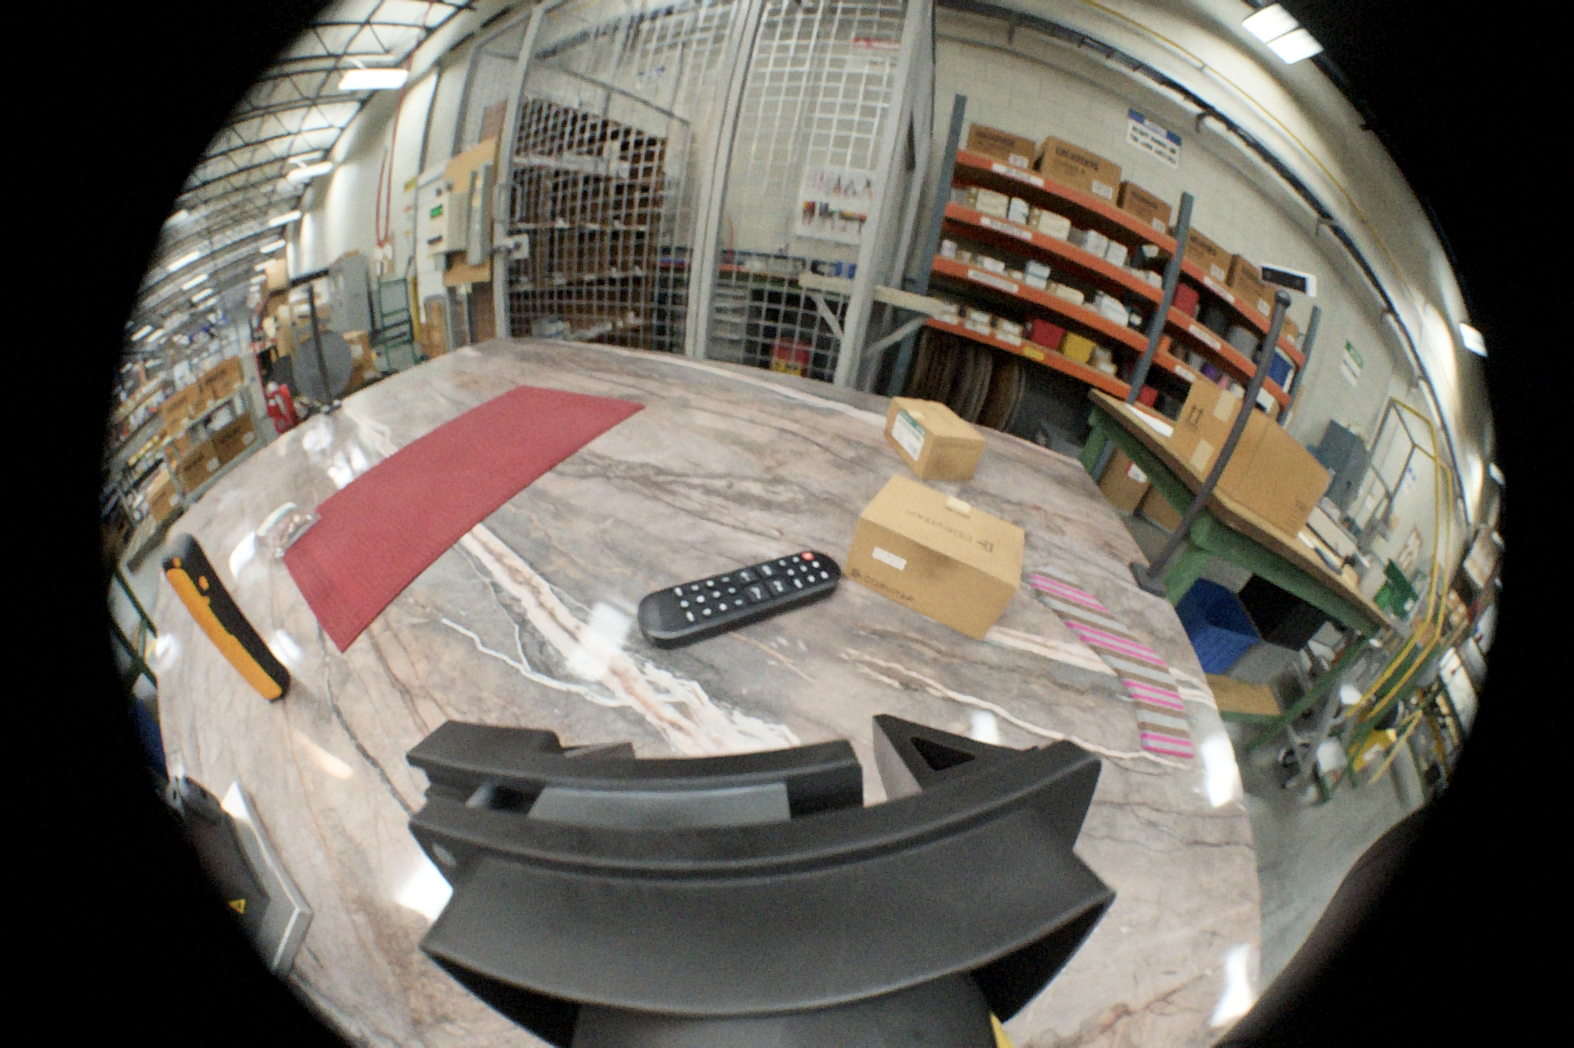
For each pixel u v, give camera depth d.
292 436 0.399
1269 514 0.433
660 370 0.843
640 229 1.884
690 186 2.411
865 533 0.351
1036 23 0.854
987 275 1.825
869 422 0.749
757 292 2.363
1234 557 0.472
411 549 0.292
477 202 0.850
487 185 0.813
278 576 0.184
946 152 1.478
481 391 0.653
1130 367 2.035
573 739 0.211
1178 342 1.989
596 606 0.307
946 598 0.339
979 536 0.348
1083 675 0.314
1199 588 0.977
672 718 0.243
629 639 0.288
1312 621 0.580
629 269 1.976
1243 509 0.432
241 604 0.126
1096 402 0.963
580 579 0.326
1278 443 0.364
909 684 0.295
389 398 0.593
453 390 0.649
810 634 0.325
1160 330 1.594
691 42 1.558
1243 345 1.381
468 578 0.292
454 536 0.324
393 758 0.143
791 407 0.748
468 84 0.539
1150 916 0.108
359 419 0.498
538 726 0.210
